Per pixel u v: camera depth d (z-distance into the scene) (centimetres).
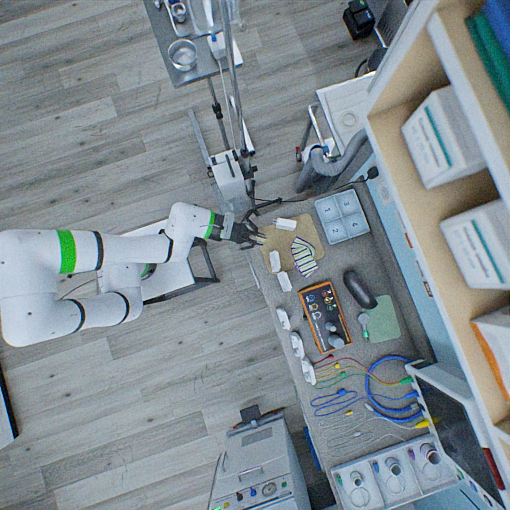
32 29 228.2
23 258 65.8
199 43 125.3
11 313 64.2
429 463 110.2
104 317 90.0
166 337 205.3
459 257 46.9
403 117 51.4
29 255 66.6
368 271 117.5
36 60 225.8
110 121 220.5
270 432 170.2
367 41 224.3
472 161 39.9
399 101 50.2
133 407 201.2
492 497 68.1
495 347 44.1
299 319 116.0
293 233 118.9
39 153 218.8
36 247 67.9
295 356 114.7
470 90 30.6
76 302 80.1
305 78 222.1
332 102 135.3
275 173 215.5
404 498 108.4
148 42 226.2
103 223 213.3
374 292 116.7
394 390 113.2
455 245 46.7
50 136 219.9
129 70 224.2
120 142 218.9
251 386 201.6
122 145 218.7
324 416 112.5
